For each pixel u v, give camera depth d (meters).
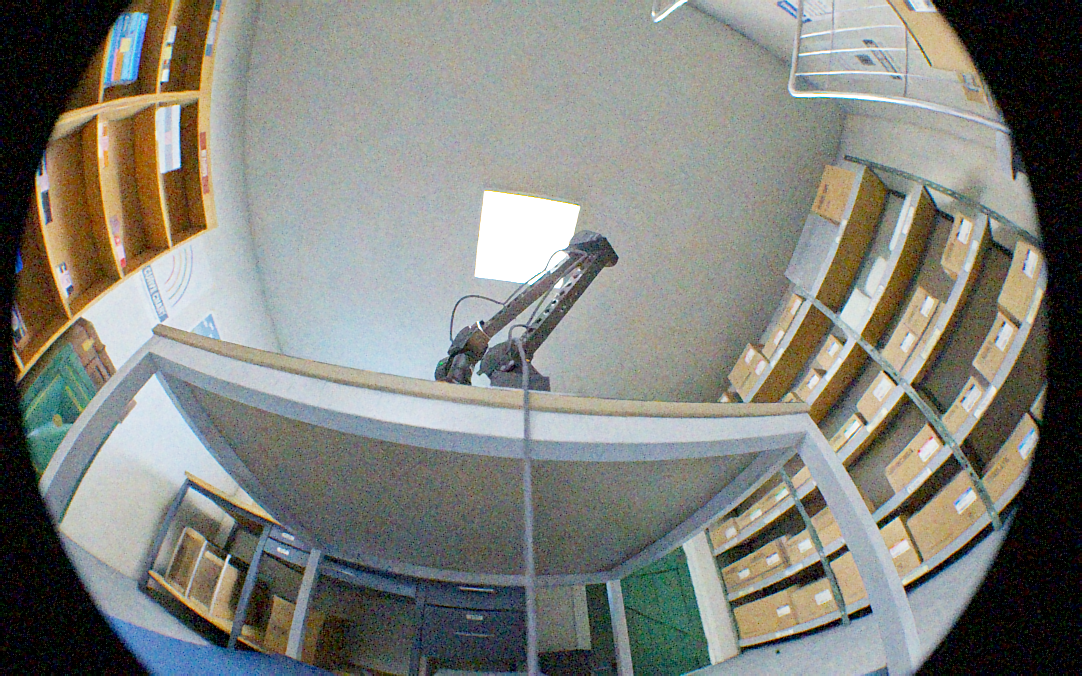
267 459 0.525
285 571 1.209
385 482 0.531
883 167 0.781
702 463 0.526
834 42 0.570
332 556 0.928
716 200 1.704
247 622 0.669
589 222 1.810
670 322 2.242
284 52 0.990
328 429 0.435
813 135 1.339
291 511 0.737
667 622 1.379
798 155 1.451
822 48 0.687
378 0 0.930
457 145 1.523
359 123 1.382
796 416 0.458
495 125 1.470
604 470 0.505
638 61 1.239
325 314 2.110
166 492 0.792
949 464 0.448
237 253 1.556
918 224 0.701
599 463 0.490
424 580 1.051
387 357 2.361
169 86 0.464
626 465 0.500
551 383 2.553
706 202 1.716
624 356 2.415
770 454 0.509
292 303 2.037
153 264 0.805
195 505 1.021
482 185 1.666
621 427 0.398
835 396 1.405
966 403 0.349
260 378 0.335
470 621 0.926
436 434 0.355
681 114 1.407
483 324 0.817
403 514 0.630
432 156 1.549
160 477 0.777
